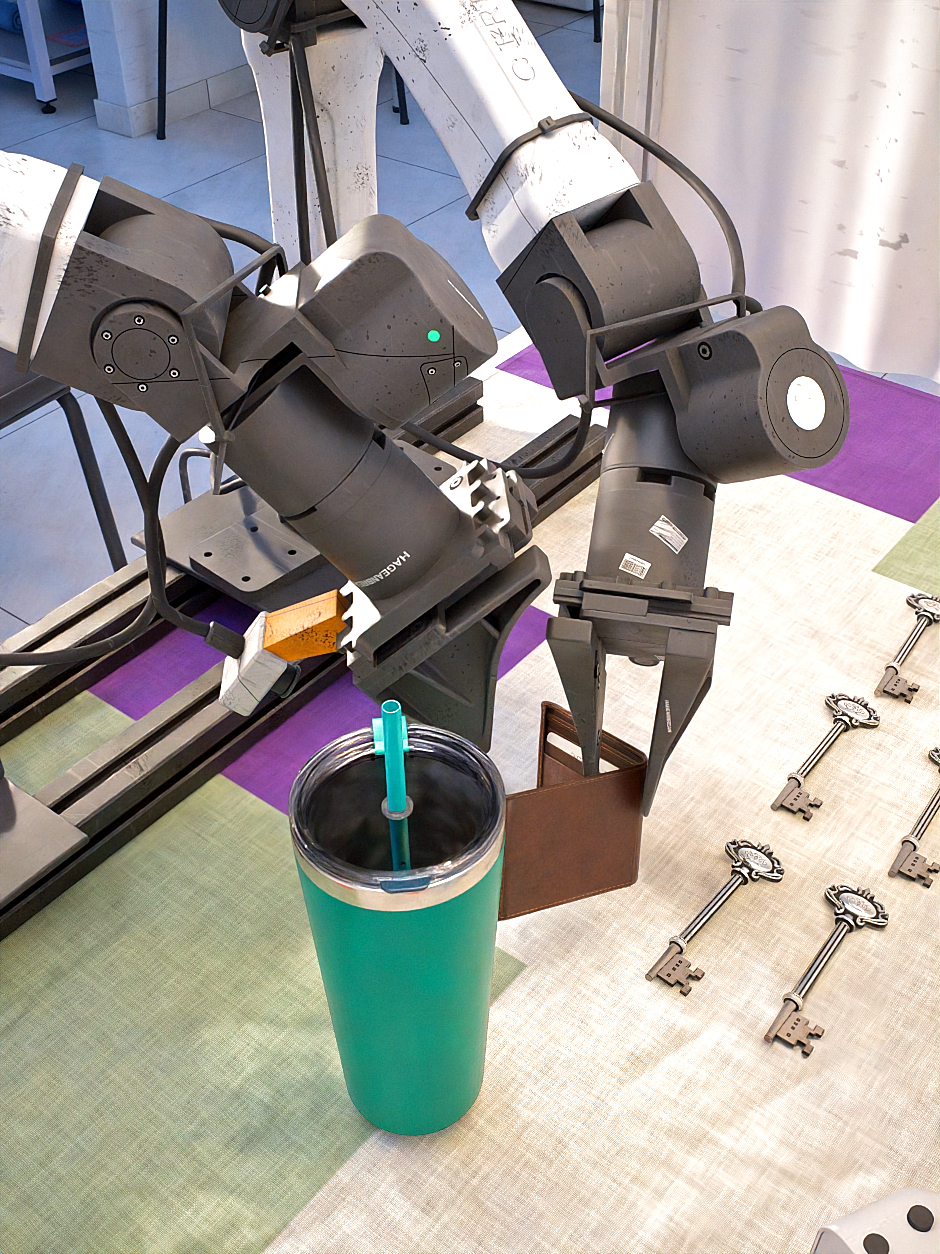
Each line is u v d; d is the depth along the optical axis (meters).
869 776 0.846
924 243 1.150
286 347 0.561
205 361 0.524
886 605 0.974
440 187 3.446
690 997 0.723
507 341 1.291
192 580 0.956
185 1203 0.639
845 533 1.042
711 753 0.863
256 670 0.635
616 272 0.634
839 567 1.009
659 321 0.657
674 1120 0.669
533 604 0.980
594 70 4.132
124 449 0.621
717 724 0.883
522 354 1.264
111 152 3.664
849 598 0.981
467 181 0.672
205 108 3.903
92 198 0.531
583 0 4.539
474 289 3.001
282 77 0.739
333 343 0.545
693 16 1.171
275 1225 0.630
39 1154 0.659
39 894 0.765
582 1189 0.642
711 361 0.612
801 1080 0.684
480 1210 0.635
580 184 0.641
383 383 0.545
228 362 0.549
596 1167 0.650
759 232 1.245
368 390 0.547
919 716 0.886
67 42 4.004
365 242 0.531
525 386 1.219
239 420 0.559
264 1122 0.671
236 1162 0.655
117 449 2.515
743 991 0.726
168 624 0.954
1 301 0.513
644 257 0.644
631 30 1.159
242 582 0.911
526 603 0.598
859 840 0.806
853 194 1.171
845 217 1.185
